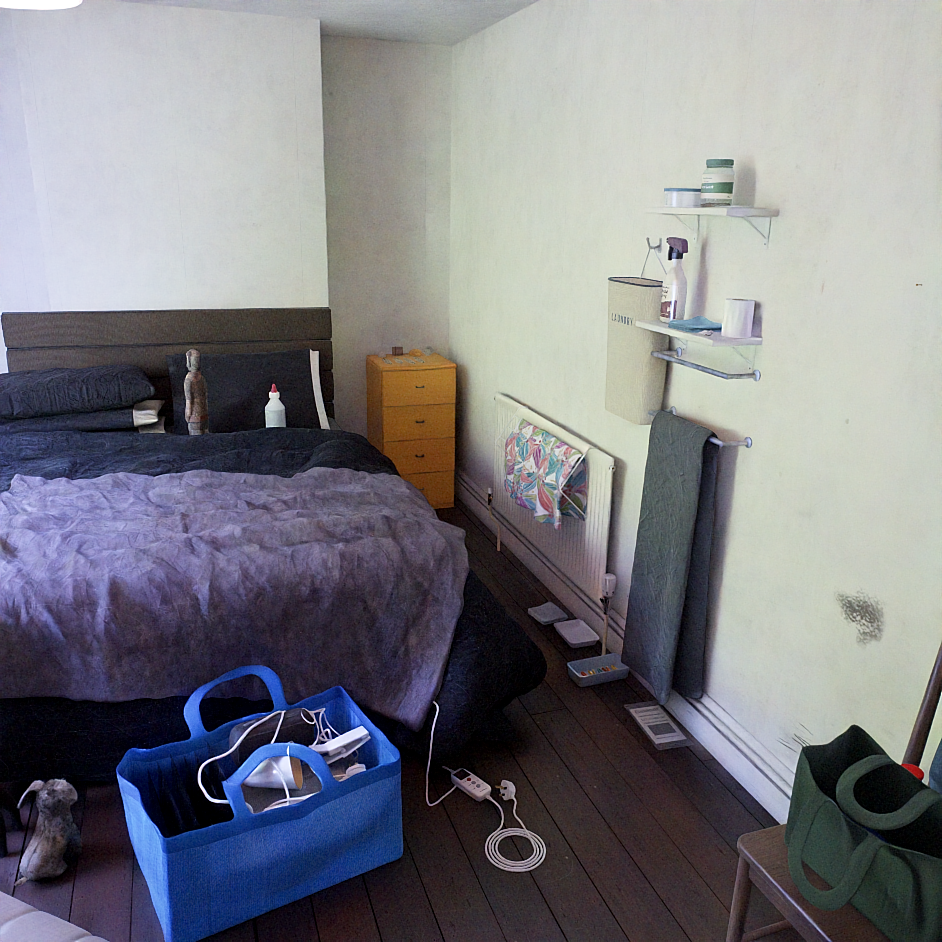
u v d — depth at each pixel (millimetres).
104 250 3974
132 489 3020
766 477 2391
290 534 2592
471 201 4485
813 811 1533
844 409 2090
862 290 2005
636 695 3057
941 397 1822
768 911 2130
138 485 3031
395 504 2961
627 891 2182
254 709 2557
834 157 2054
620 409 2933
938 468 1844
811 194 2137
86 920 2060
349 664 2600
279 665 2505
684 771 2651
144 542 2567
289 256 4255
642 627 2848
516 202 3917
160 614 2358
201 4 3733
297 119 4082
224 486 3043
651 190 2831
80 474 3265
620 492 3204
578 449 3354
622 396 2906
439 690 2560
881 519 2008
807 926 1573
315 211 4233
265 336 4253
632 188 2944
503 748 2742
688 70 2582
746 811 2481
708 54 2484
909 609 1951
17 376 3675
